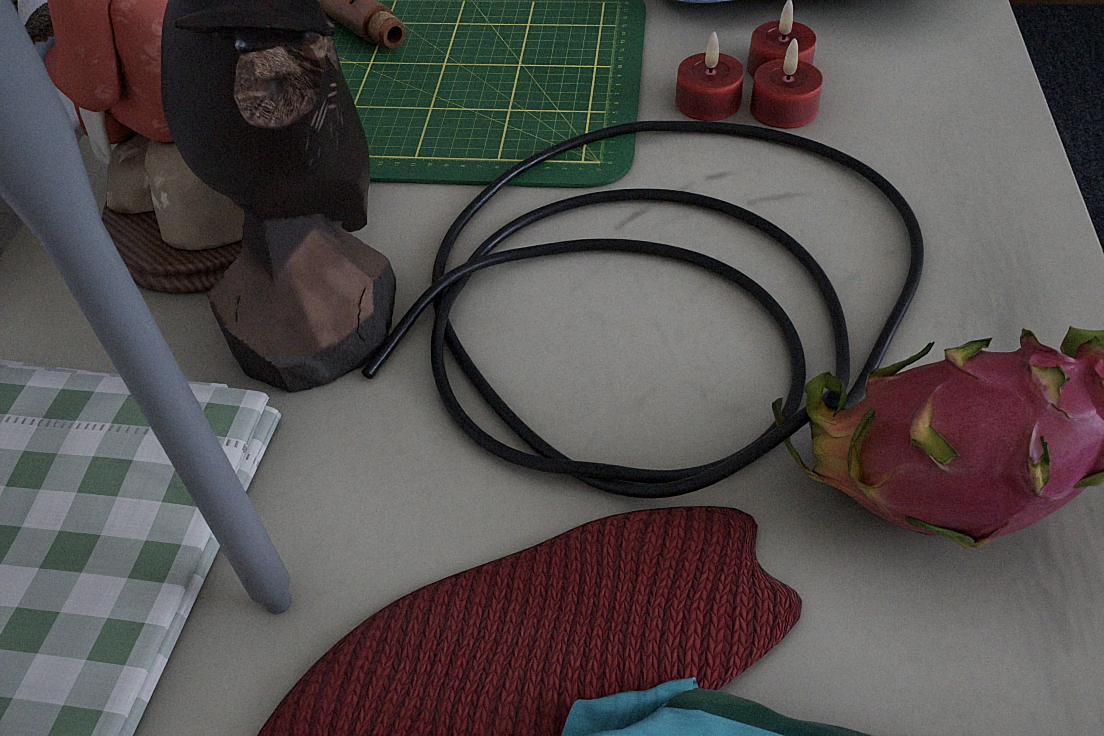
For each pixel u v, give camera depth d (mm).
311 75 377
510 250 517
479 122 603
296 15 362
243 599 401
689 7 685
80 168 232
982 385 360
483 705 358
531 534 414
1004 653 371
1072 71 1883
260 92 373
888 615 383
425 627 379
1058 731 351
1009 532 371
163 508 409
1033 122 581
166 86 377
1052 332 474
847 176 557
